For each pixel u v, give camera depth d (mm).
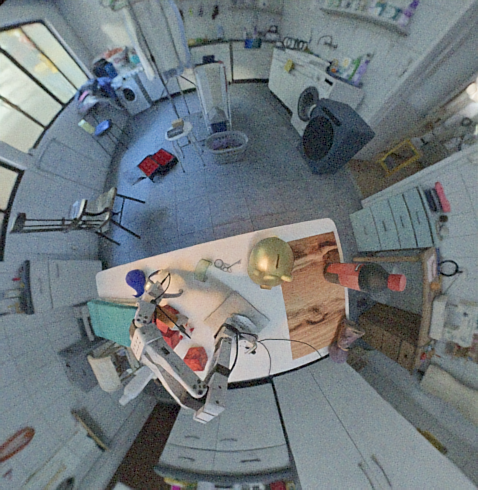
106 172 1177
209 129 1244
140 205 1133
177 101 1372
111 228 1108
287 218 1119
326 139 730
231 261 344
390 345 527
